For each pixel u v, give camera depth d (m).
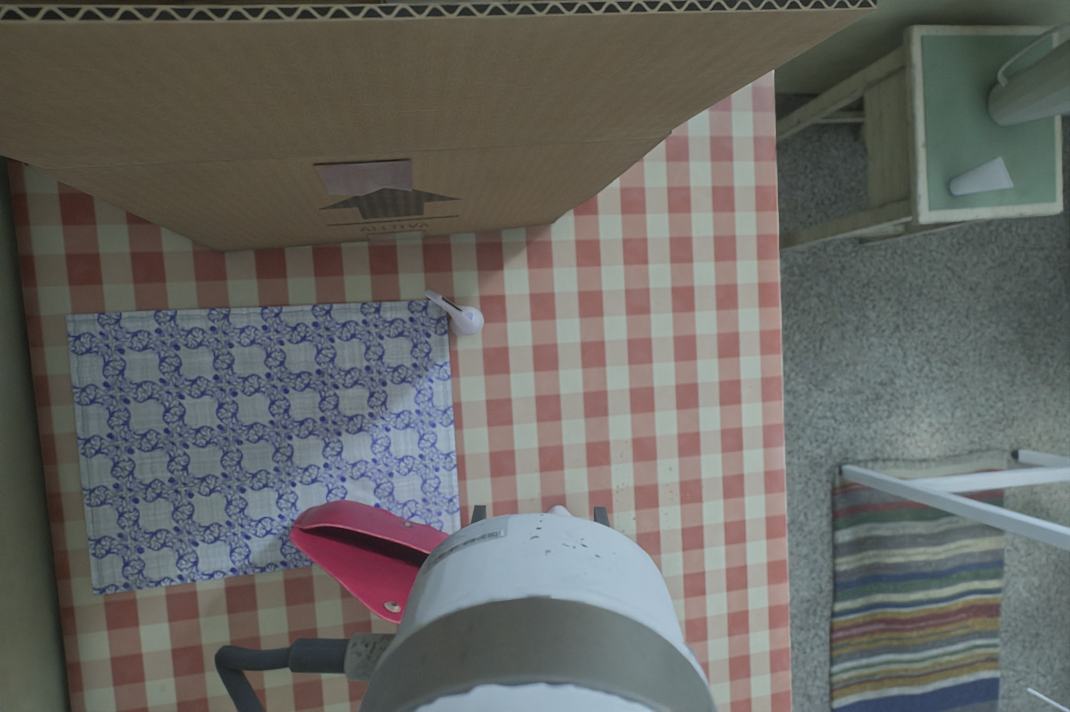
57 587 0.482
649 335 0.568
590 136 0.284
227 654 0.142
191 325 0.489
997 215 1.020
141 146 0.229
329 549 0.439
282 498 0.510
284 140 0.239
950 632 1.604
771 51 0.187
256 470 0.504
